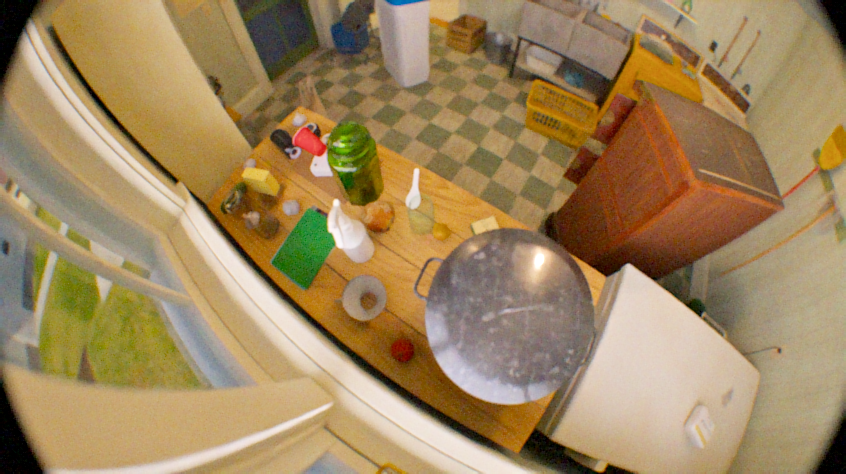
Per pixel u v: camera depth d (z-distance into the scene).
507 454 0.619
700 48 1.278
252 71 2.084
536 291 0.497
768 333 0.622
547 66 2.159
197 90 0.663
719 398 0.548
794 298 0.493
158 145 0.622
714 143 0.615
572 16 1.863
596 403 0.625
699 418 0.497
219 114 0.804
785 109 0.670
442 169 2.000
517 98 2.339
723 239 0.884
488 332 0.474
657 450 0.522
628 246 1.011
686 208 0.681
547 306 0.466
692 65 1.390
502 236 0.567
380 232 0.827
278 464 0.233
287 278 0.785
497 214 0.868
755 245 0.977
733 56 1.038
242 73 2.013
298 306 0.867
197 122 0.733
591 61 1.791
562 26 1.694
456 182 1.955
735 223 0.723
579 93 2.148
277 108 2.343
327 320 0.738
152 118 0.551
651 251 1.060
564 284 0.512
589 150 1.250
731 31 0.887
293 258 0.805
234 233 0.846
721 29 0.963
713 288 1.316
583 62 1.848
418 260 0.810
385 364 0.692
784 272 0.632
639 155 0.831
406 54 2.063
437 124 2.184
